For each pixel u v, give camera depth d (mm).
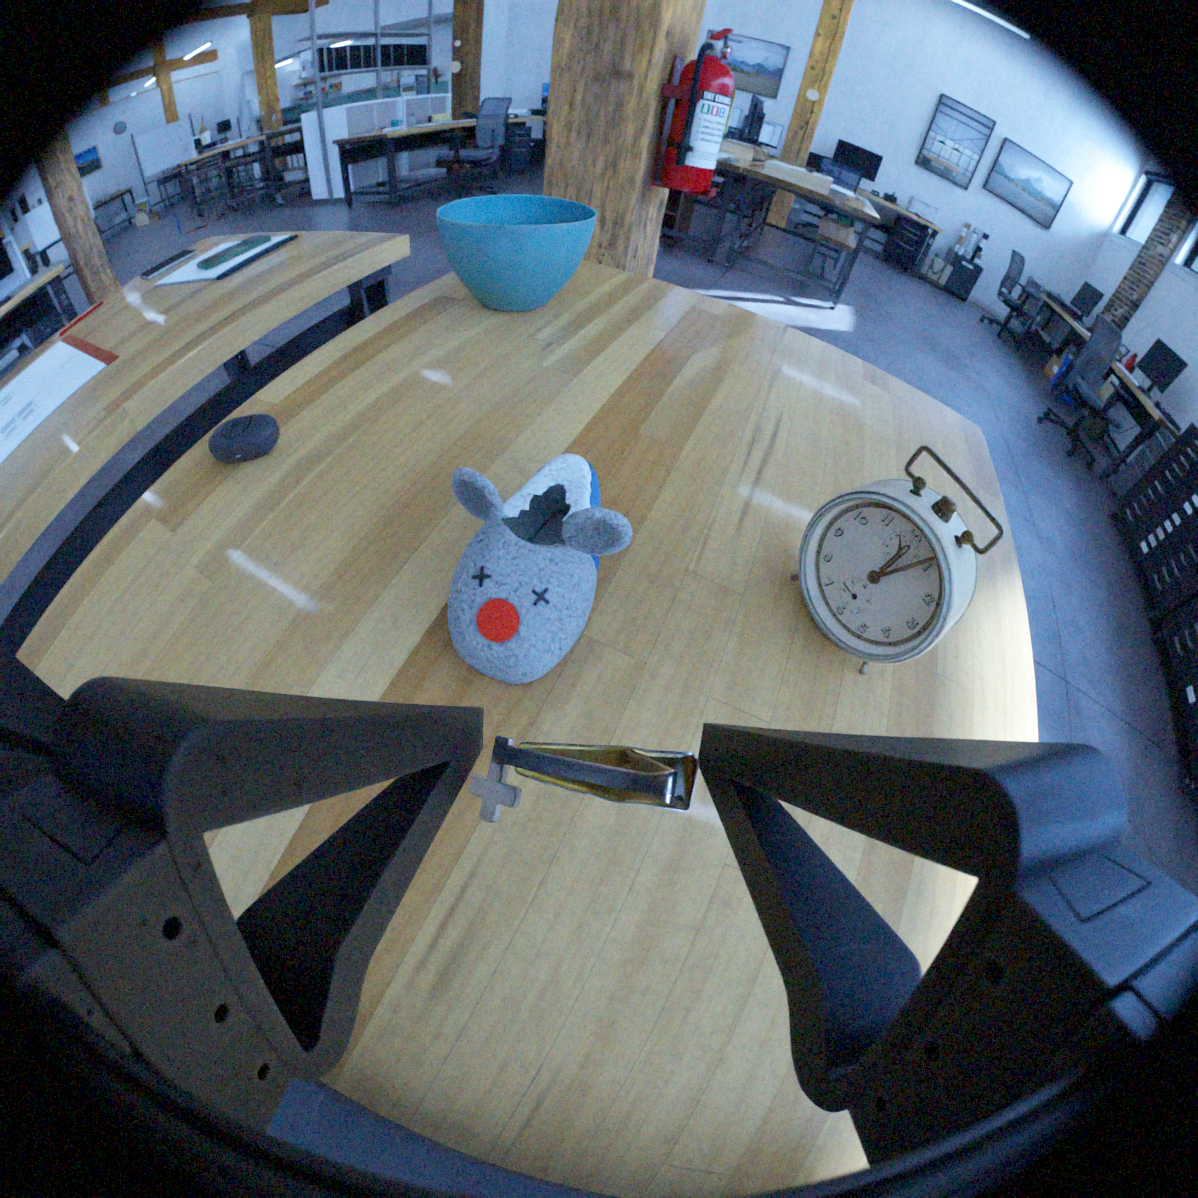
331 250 618
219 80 4159
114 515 454
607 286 560
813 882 59
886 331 2623
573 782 97
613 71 526
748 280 2645
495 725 246
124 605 245
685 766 103
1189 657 1151
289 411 366
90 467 351
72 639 222
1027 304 3930
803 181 2045
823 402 463
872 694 280
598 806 230
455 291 517
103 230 4389
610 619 289
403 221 2871
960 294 4160
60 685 203
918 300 3464
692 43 513
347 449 344
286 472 325
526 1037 163
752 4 2505
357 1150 90
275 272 567
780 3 2373
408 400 383
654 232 916
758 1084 152
